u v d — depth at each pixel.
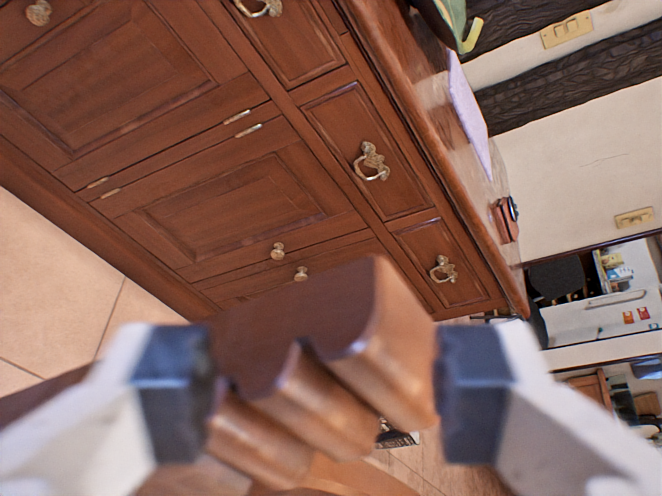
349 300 0.136
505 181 1.487
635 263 4.458
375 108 0.889
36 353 1.057
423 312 0.156
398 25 0.872
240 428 0.145
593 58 1.457
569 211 2.006
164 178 1.048
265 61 0.835
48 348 1.081
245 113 0.905
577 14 1.430
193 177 1.039
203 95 0.890
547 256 2.209
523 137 1.761
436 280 1.202
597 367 2.894
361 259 0.142
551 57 1.537
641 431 3.003
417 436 2.035
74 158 1.028
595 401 2.811
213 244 1.208
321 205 1.073
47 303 1.104
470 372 0.082
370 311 0.130
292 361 0.135
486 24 1.353
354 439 0.155
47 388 0.183
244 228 1.152
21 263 1.077
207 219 1.136
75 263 1.185
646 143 1.742
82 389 0.079
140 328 0.092
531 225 2.080
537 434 0.077
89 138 0.994
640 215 1.981
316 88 0.862
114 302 1.249
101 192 1.092
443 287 1.254
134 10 0.791
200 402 0.091
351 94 0.867
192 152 0.989
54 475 0.072
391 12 0.854
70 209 1.124
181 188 1.066
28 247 1.099
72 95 0.914
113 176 1.054
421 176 0.991
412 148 0.942
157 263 1.268
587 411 0.074
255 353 0.142
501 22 1.346
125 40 0.826
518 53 1.536
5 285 1.038
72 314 1.147
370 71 0.831
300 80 0.854
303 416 0.141
